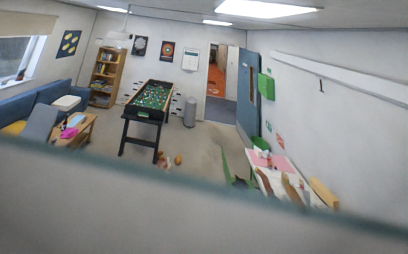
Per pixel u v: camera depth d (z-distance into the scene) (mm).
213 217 140
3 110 1977
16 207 128
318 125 1518
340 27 1350
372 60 1132
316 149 1509
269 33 2721
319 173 1447
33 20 2589
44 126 1664
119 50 3677
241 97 3275
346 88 1293
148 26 4098
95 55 3971
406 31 969
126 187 155
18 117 2169
